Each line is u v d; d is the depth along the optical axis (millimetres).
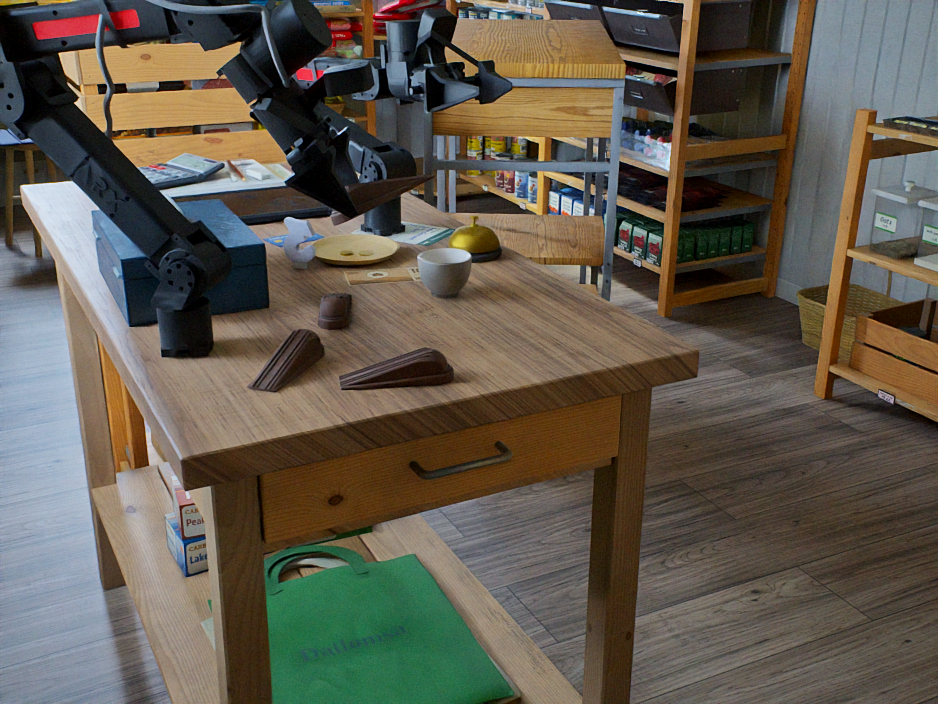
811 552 2462
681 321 3807
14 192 5132
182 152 2167
